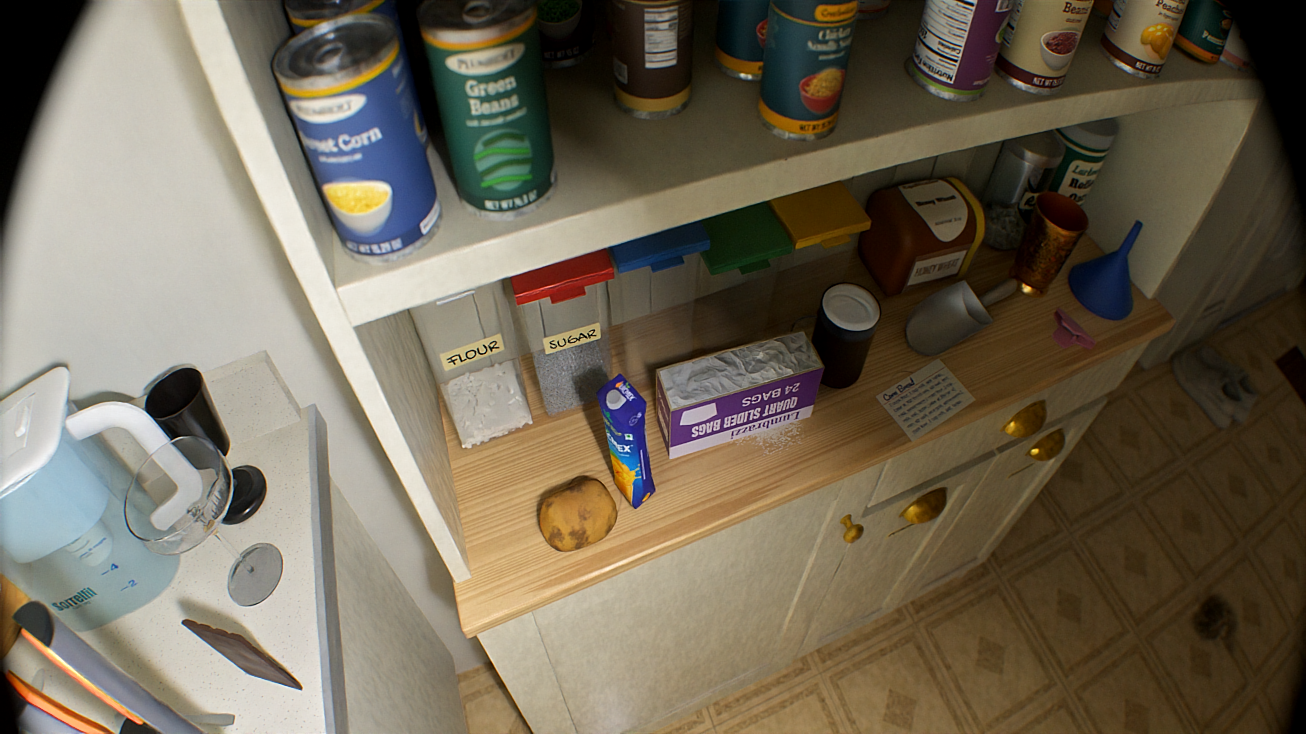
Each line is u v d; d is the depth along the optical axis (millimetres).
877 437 791
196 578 659
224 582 657
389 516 1008
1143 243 921
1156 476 1819
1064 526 1731
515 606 673
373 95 328
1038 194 903
